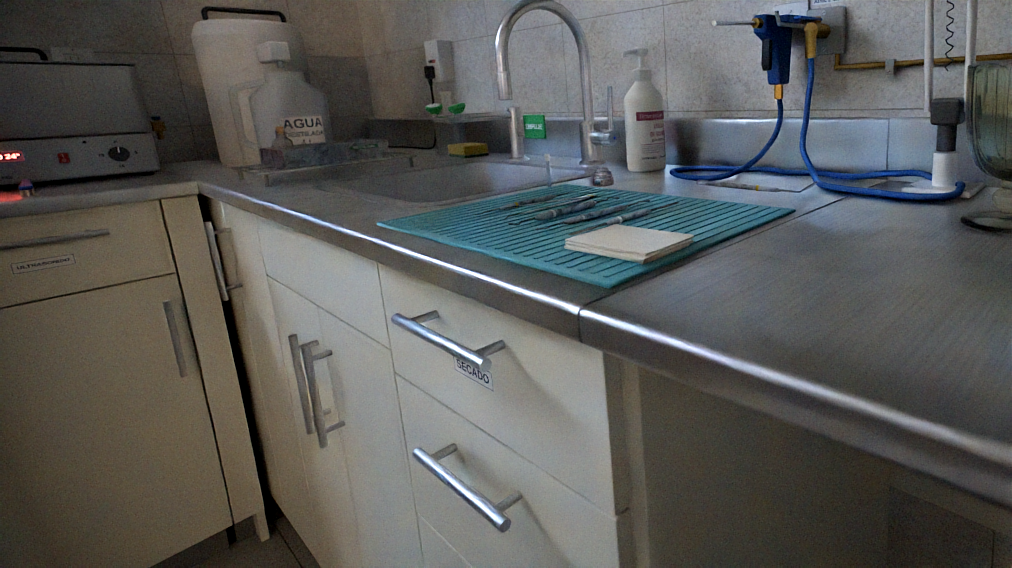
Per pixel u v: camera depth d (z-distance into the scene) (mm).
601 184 880
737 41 981
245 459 1330
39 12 1429
